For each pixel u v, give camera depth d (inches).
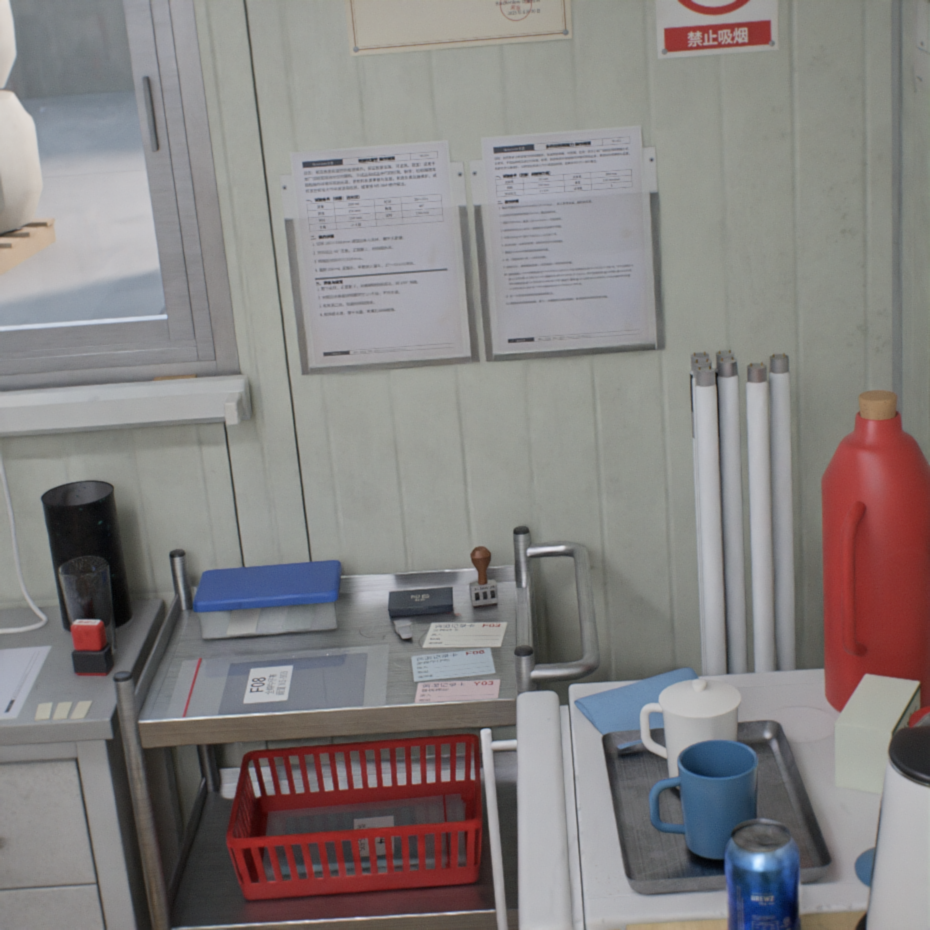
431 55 95.23
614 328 99.71
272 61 95.47
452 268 98.76
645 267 98.52
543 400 101.44
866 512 76.95
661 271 98.85
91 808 94.09
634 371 100.77
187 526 104.41
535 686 87.55
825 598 80.39
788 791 75.17
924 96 89.69
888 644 78.78
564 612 105.76
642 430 101.92
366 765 103.45
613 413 101.61
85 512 98.16
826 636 80.94
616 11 94.26
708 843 70.25
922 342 94.15
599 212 97.56
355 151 96.72
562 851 72.83
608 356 100.51
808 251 98.30
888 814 60.81
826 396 101.03
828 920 66.56
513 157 96.66
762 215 97.69
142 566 105.31
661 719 81.57
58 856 95.19
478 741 102.15
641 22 94.42
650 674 106.99
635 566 104.70
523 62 95.23
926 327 92.92
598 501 103.41
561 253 98.36
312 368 100.73
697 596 105.25
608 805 75.46
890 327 99.63
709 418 86.15
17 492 103.92
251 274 99.35
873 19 94.14
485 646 95.42
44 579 105.71
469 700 87.60
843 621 77.28
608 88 95.59
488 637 96.38
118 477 103.49
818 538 103.89
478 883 95.68
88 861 95.25
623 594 105.30
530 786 77.75
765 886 62.69
